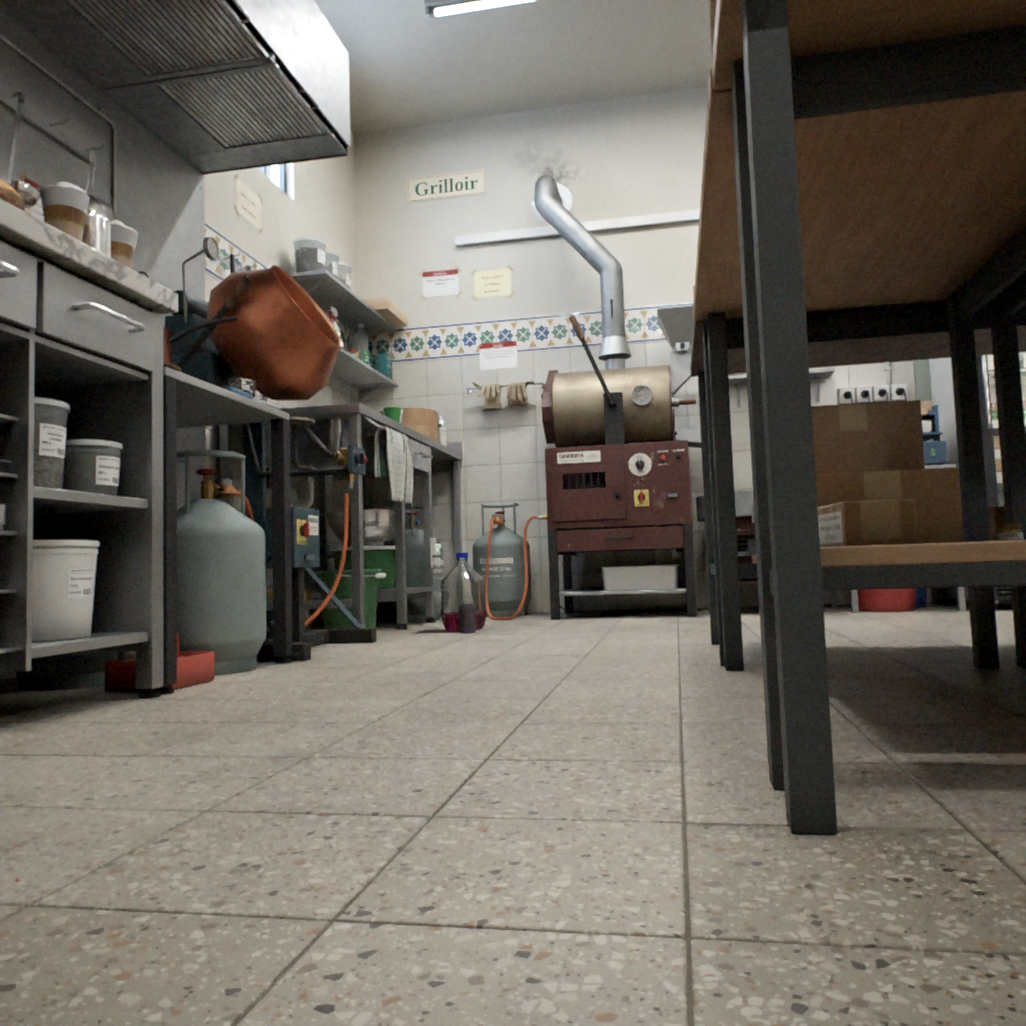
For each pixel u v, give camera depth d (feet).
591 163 15.201
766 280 2.640
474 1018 1.545
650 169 14.986
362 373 14.425
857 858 2.299
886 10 2.930
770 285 2.636
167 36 8.008
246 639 7.155
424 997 1.627
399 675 6.632
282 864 2.398
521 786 3.164
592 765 3.459
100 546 5.953
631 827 2.627
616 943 1.829
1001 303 6.022
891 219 4.755
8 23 7.574
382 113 15.441
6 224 4.553
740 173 3.159
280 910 2.070
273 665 7.681
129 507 5.742
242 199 11.698
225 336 8.638
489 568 13.913
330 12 12.619
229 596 7.062
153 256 9.560
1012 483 5.945
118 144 9.035
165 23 7.820
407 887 2.193
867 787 2.992
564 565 14.423
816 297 6.137
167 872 2.364
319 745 4.042
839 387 14.101
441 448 13.888
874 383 13.999
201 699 5.698
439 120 15.750
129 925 2.012
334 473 9.725
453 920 1.978
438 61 13.920
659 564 14.463
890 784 3.022
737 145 3.178
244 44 8.188
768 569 3.041
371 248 15.900
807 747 2.522
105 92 8.838
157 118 9.372
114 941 1.926
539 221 15.309
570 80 14.588
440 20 12.883
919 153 3.983
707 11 12.885
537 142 15.422
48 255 4.968
